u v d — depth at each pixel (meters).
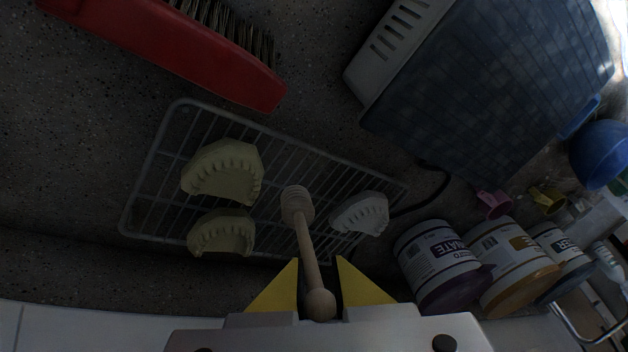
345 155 0.378
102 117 0.266
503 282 0.525
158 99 0.271
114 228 0.354
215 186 0.295
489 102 0.242
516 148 0.295
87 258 0.341
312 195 0.363
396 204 0.422
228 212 0.331
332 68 0.297
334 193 0.420
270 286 0.124
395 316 0.101
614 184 0.534
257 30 0.255
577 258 0.621
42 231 0.327
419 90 0.217
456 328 0.081
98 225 0.345
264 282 0.466
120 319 0.293
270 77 0.222
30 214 0.308
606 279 2.156
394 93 0.212
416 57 0.199
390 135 0.237
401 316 0.100
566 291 0.695
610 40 0.370
